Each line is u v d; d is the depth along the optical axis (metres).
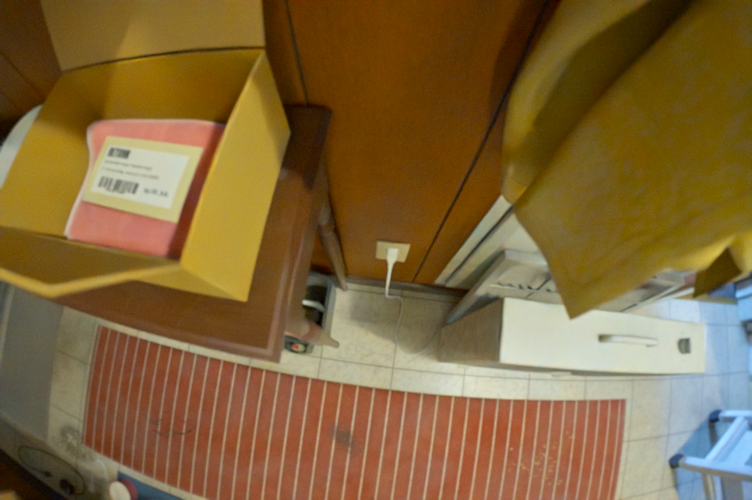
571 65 0.180
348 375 0.993
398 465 0.900
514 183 0.279
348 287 1.082
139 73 0.236
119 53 0.215
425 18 0.224
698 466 0.702
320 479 0.880
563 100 0.199
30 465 0.787
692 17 0.076
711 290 0.170
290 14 0.235
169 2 0.186
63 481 0.774
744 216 0.080
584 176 0.163
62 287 0.085
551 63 0.161
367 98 0.321
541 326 0.514
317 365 1.001
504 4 0.199
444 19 0.222
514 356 0.498
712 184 0.090
